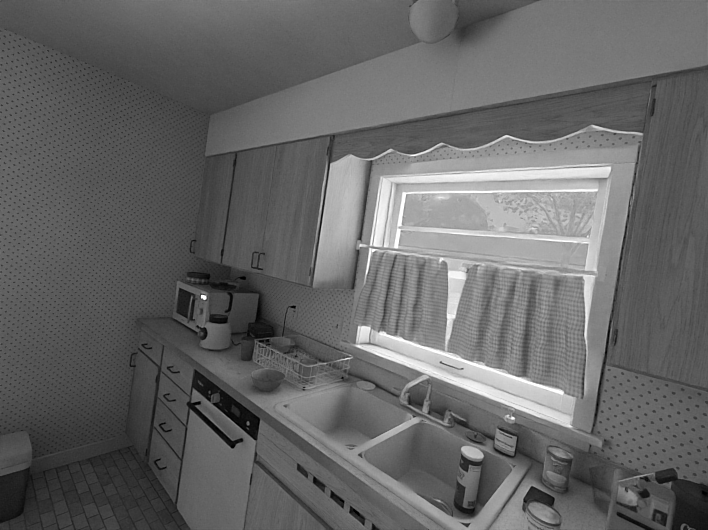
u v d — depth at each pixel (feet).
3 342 6.084
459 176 5.213
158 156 7.559
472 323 4.709
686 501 2.906
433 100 4.213
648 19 2.896
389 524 3.076
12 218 5.975
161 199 7.711
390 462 4.087
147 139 7.360
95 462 7.146
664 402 3.439
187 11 4.495
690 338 2.587
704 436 3.240
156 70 6.333
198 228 8.230
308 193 5.652
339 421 5.309
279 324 7.620
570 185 4.527
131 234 7.357
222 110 7.864
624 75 2.974
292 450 4.000
